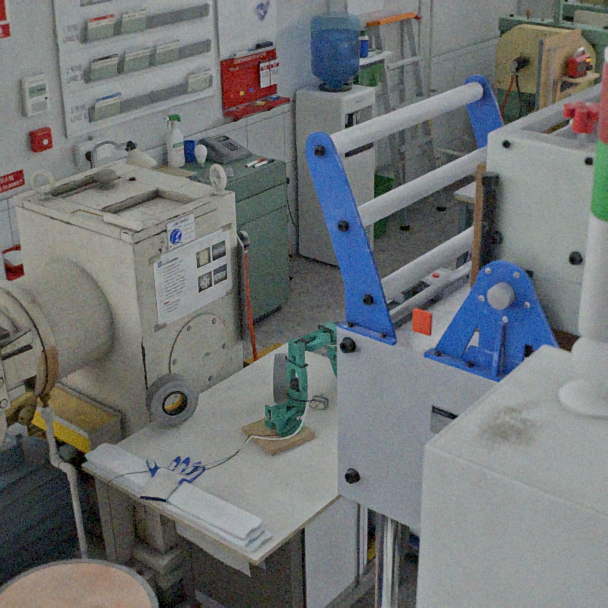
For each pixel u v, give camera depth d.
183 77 4.737
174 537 3.190
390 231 6.144
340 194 1.229
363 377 1.299
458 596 0.854
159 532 3.146
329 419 2.890
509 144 1.095
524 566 0.794
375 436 1.324
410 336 1.326
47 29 4.055
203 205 2.893
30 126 4.124
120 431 3.032
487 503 0.795
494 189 1.119
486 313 1.153
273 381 2.890
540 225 1.108
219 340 3.103
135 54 4.423
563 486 0.762
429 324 1.224
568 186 1.069
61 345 2.757
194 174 4.657
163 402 2.814
